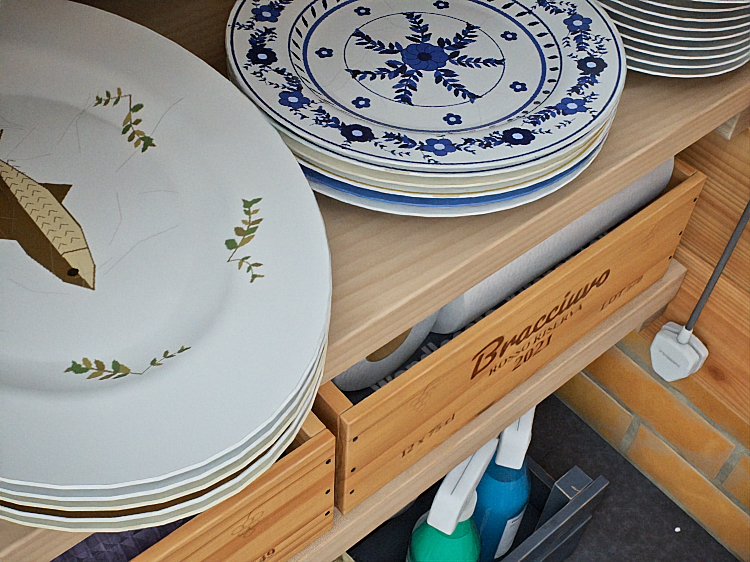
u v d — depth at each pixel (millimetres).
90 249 410
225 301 378
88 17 498
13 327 379
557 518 861
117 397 341
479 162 438
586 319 705
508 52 526
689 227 797
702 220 781
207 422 331
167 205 431
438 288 466
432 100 492
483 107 490
